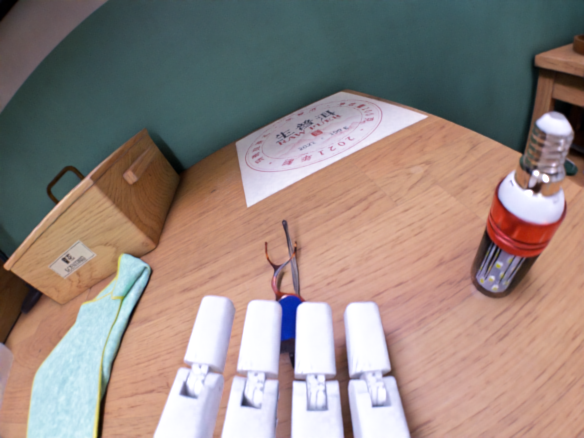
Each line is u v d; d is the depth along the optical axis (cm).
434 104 53.5
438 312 10.5
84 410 11.5
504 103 58.7
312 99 46.3
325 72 43.3
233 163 37.3
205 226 26.3
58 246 22.7
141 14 27.1
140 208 27.6
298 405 5.4
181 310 17.9
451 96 53.0
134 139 31.7
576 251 8.1
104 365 14.8
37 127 30.3
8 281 39.3
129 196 26.2
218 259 21.0
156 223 30.0
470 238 12.5
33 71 24.3
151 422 10.7
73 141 35.4
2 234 38.3
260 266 18.3
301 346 7.1
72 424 10.8
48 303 33.0
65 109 31.2
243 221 23.8
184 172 46.6
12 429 11.4
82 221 22.1
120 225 24.2
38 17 19.5
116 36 27.8
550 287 8.0
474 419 6.1
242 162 35.8
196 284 19.6
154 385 13.0
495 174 14.9
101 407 12.3
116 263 27.3
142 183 30.3
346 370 10.4
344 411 8.8
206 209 29.3
